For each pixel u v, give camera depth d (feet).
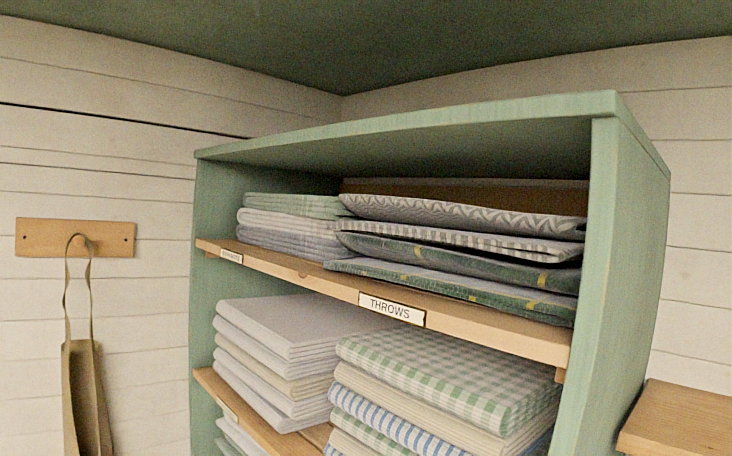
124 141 2.726
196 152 2.984
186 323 3.152
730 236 1.643
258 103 3.451
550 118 1.035
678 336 1.813
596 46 2.168
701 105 1.756
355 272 1.867
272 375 2.374
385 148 1.902
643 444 1.271
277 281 3.563
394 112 3.524
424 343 2.011
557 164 1.813
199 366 3.100
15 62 2.144
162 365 3.021
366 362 1.835
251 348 2.516
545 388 1.486
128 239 2.744
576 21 1.923
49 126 2.356
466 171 2.521
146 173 2.861
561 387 1.621
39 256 2.374
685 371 1.760
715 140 1.710
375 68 3.148
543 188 2.495
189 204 3.114
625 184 0.994
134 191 2.810
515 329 1.154
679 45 1.826
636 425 1.383
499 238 1.422
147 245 2.905
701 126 1.761
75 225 2.480
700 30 1.663
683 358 1.778
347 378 1.912
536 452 1.577
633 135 1.072
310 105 3.821
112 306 2.741
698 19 1.571
